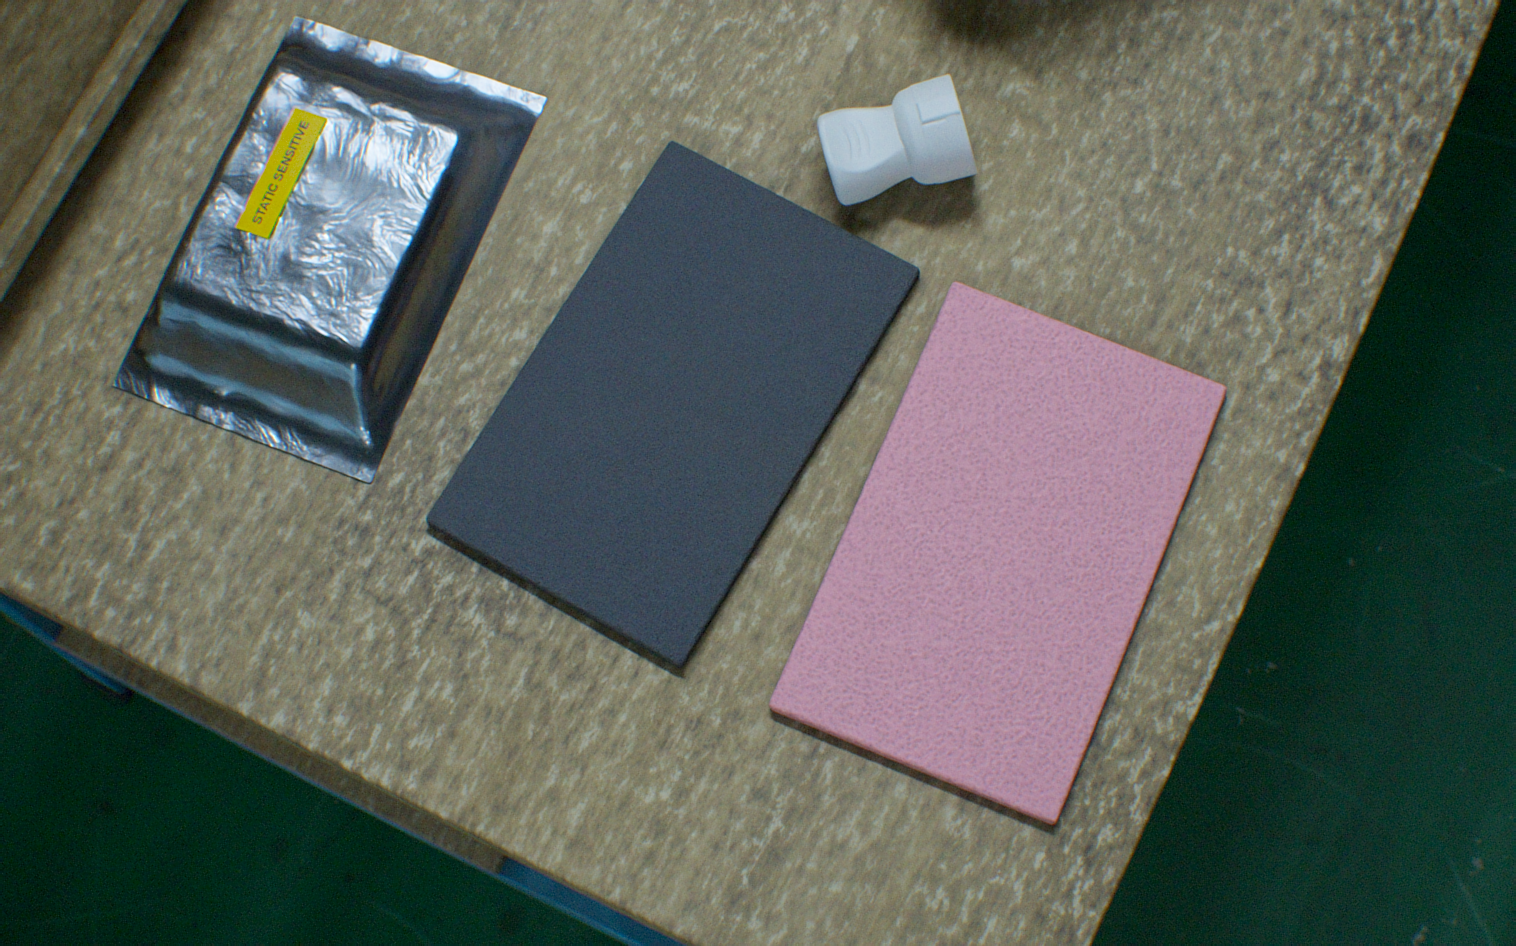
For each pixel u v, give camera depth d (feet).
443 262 3.368
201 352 3.330
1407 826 5.705
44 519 3.319
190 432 3.350
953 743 3.143
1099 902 3.095
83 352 3.396
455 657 3.234
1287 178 3.400
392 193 3.323
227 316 3.282
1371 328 6.106
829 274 3.354
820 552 3.258
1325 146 3.413
